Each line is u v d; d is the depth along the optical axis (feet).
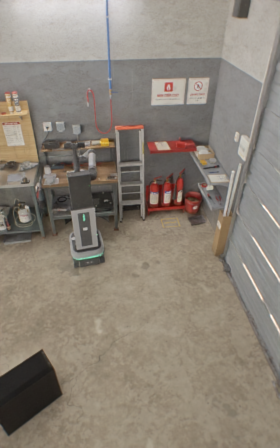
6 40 10.610
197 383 8.958
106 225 14.506
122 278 12.026
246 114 10.282
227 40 11.243
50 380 7.872
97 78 11.765
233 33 10.732
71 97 12.057
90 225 11.418
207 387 8.871
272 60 8.026
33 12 10.239
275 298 8.955
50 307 10.958
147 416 8.278
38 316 10.665
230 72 11.213
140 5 10.526
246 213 10.459
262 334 9.826
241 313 10.818
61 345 9.844
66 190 14.567
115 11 10.533
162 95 12.478
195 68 12.024
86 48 11.095
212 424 8.139
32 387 7.498
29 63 11.134
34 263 12.596
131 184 13.845
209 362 9.447
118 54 11.358
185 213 15.266
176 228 14.375
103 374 9.143
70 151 13.416
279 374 8.976
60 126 12.553
